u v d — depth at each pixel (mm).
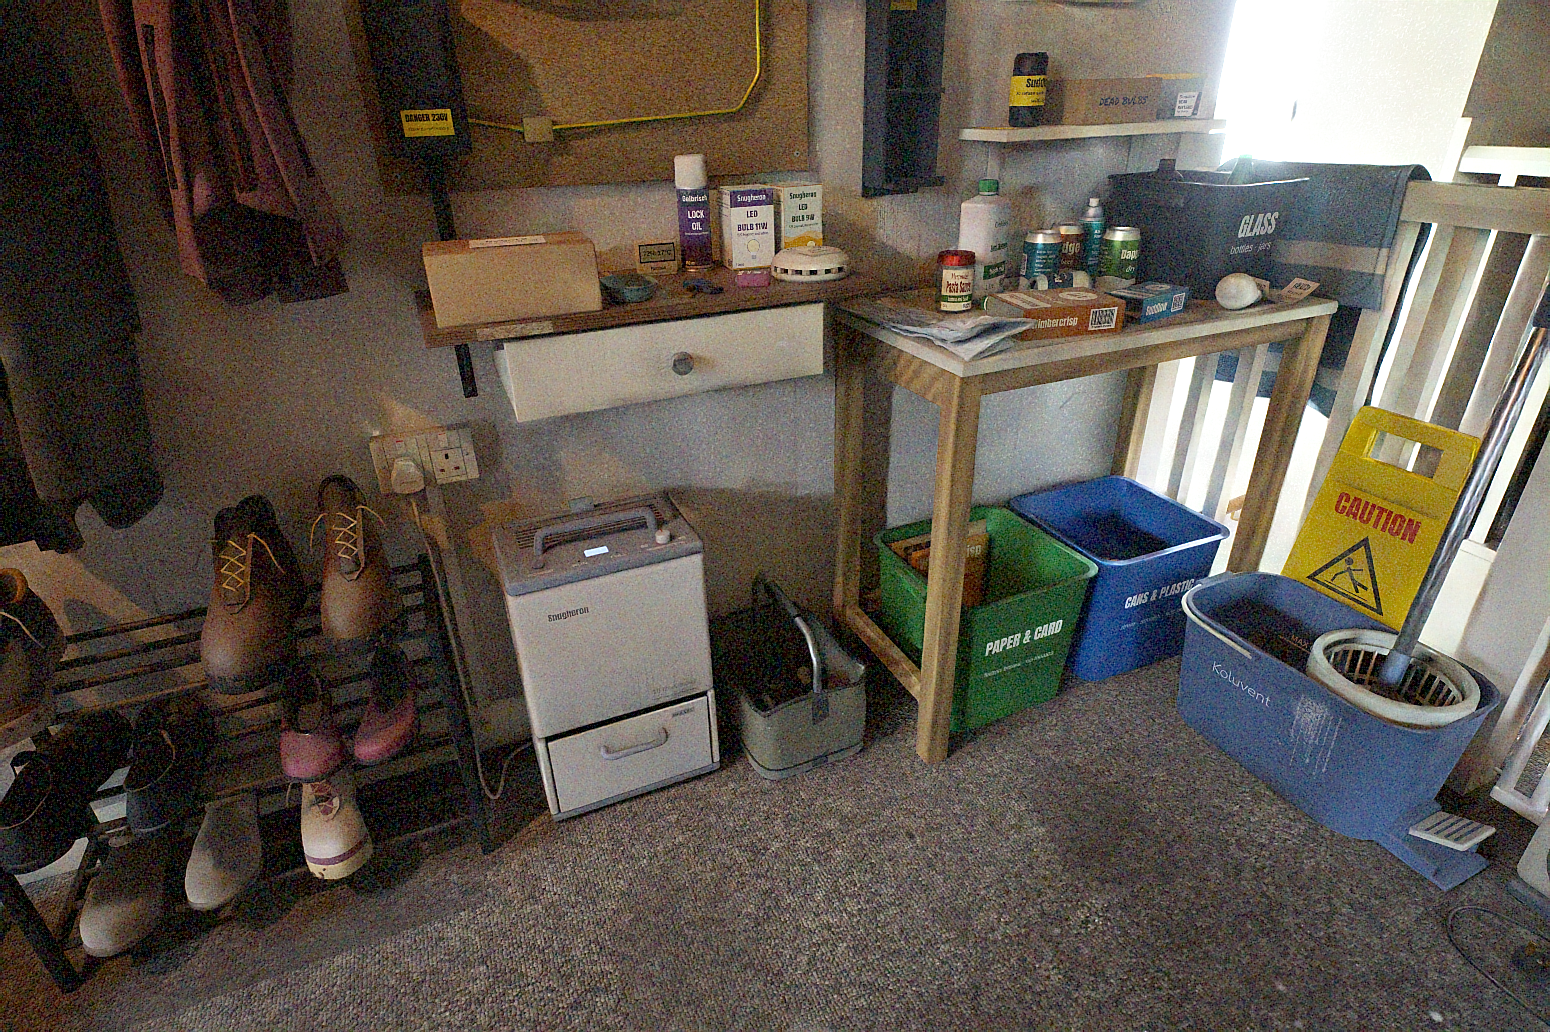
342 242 1029
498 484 1364
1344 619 1456
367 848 1220
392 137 1037
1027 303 1245
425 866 1317
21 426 874
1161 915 1204
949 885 1259
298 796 1435
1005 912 1215
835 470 1589
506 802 1433
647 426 1427
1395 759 1209
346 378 1207
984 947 1166
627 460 1438
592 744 1335
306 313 1152
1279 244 1479
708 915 1224
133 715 1282
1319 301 1403
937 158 1438
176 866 1330
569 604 1212
